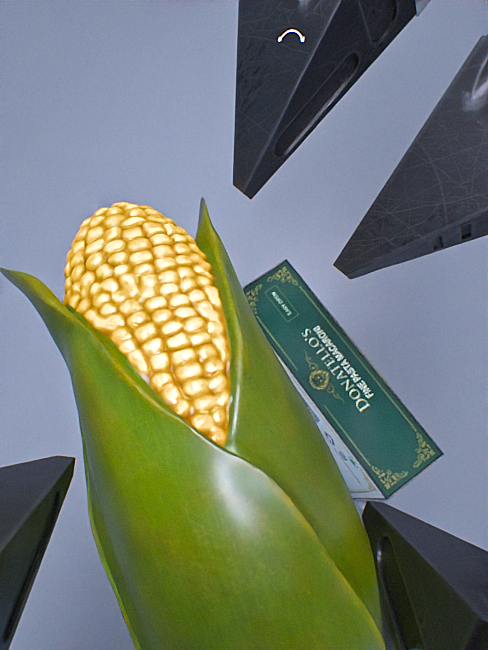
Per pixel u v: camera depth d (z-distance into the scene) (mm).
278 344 278
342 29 116
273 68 121
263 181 134
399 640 101
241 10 123
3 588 79
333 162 466
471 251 439
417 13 133
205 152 469
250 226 446
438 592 91
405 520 118
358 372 273
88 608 355
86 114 482
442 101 101
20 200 453
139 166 464
